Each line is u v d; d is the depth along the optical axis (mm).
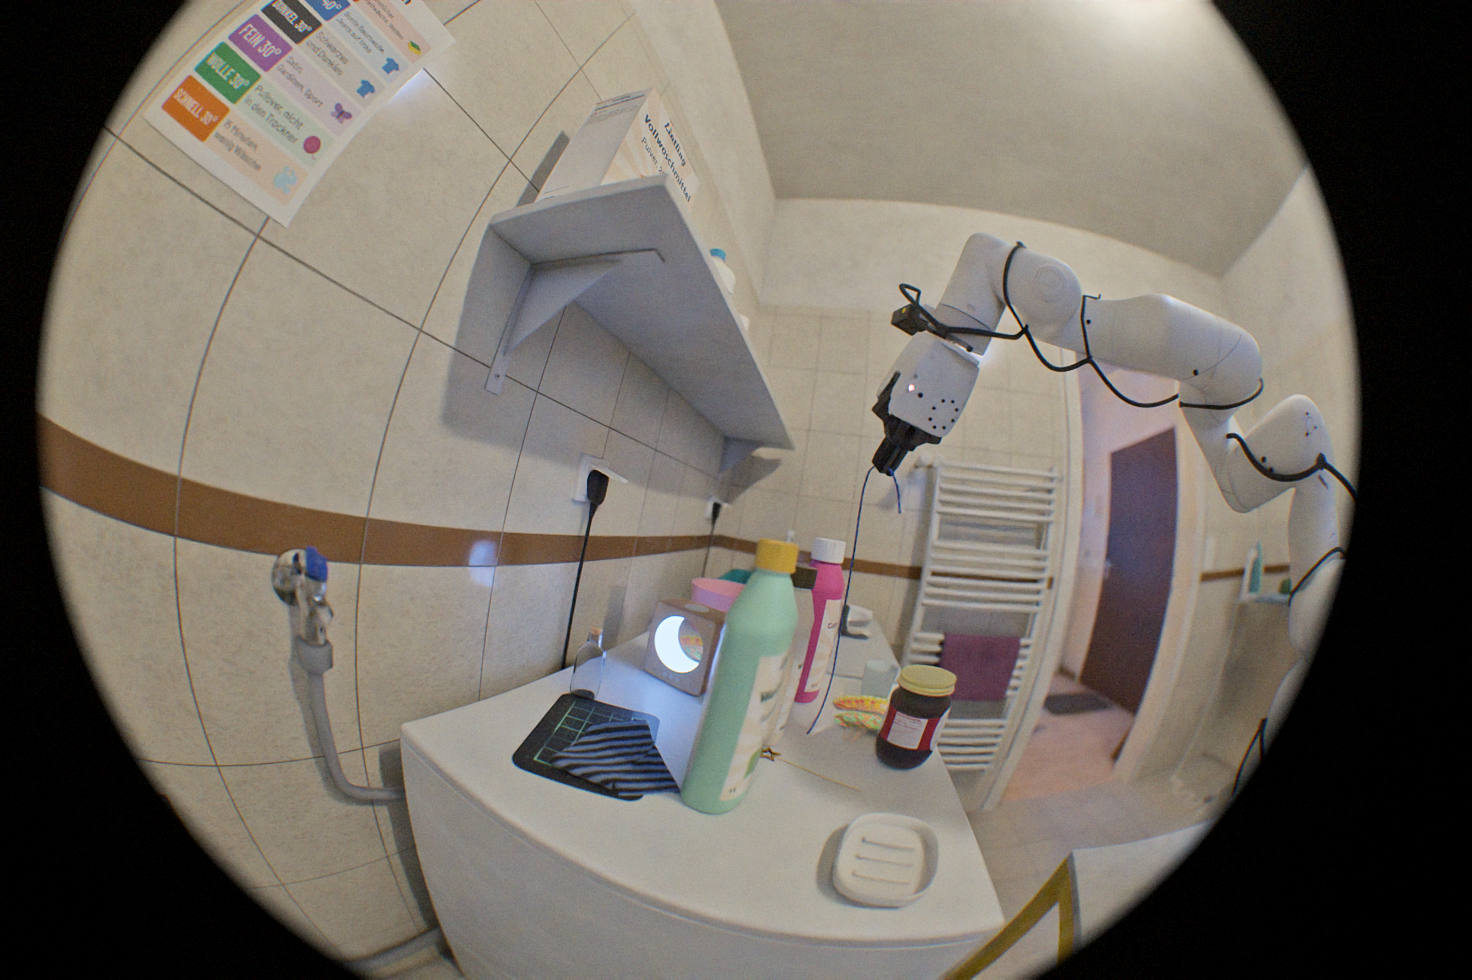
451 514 392
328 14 104
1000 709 879
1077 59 504
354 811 167
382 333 294
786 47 985
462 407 400
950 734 917
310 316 220
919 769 292
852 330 1497
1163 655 634
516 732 295
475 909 129
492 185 379
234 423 161
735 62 1089
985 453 1194
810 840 193
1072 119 747
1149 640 1078
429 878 153
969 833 157
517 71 348
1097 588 1911
